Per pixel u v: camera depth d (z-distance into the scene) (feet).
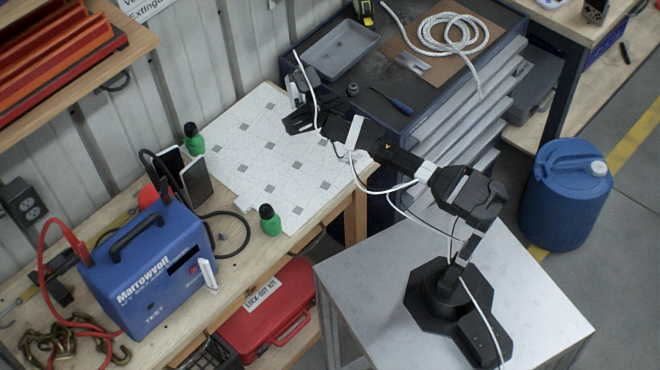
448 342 5.410
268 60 6.925
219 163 6.444
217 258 5.853
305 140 6.564
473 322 5.309
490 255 5.837
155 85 5.917
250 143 6.568
